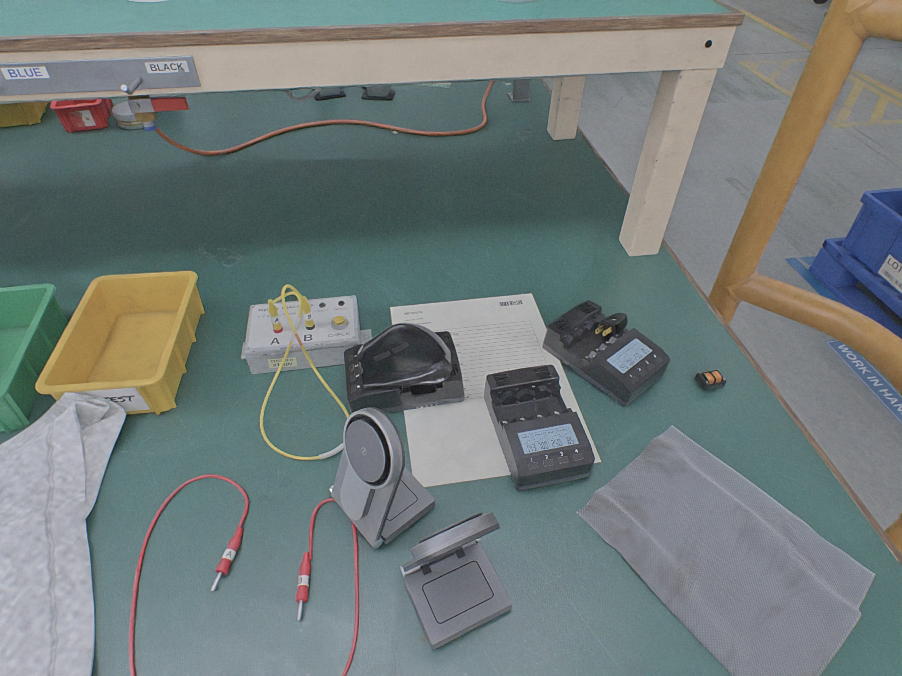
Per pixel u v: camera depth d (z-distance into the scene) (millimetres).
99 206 994
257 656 485
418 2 686
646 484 611
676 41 682
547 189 1061
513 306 818
